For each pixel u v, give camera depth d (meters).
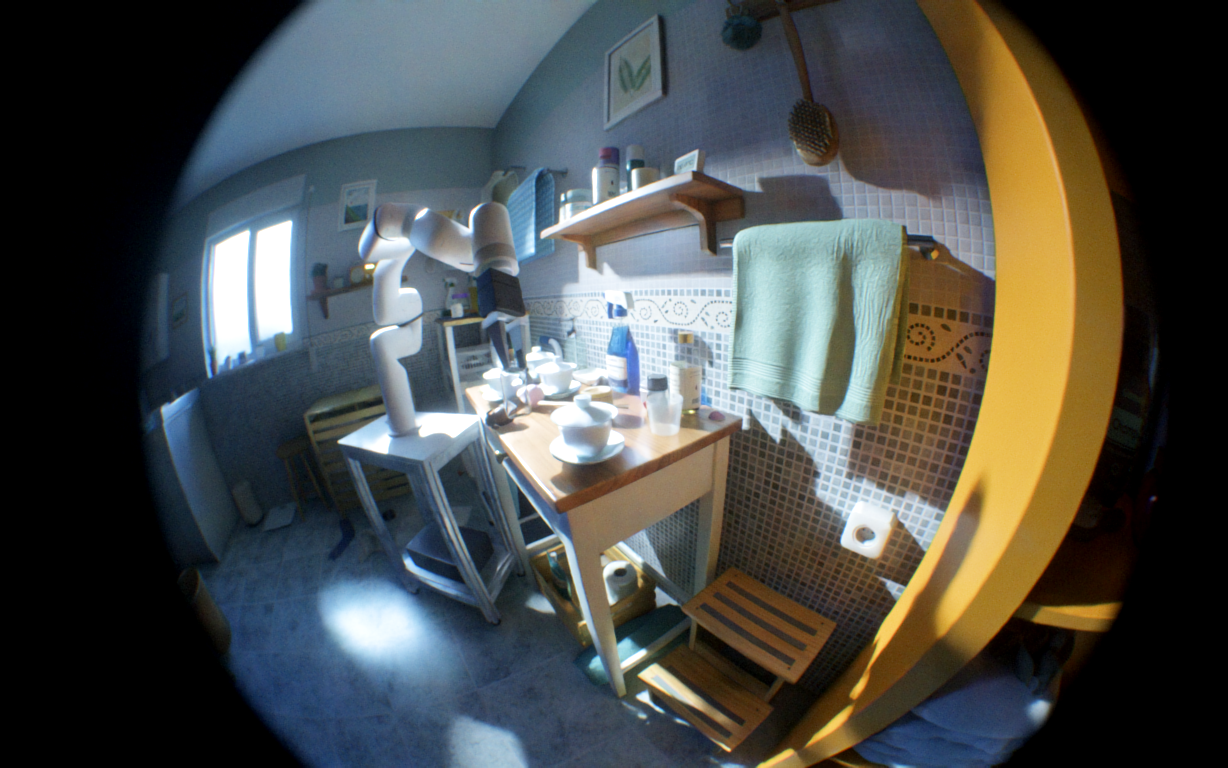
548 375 0.733
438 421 0.886
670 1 0.462
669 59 0.543
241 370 0.802
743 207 0.539
